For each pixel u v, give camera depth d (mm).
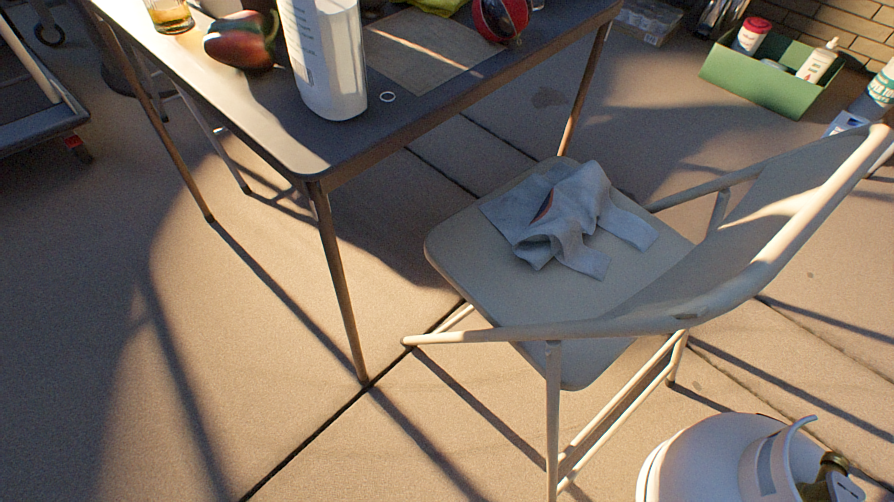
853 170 476
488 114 1773
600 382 1135
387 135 582
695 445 766
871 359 1214
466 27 756
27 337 1126
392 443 1022
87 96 1709
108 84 1721
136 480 951
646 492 847
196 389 1071
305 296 1238
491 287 769
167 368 1098
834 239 1471
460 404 1083
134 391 1061
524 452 1025
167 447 992
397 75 661
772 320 1272
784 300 1315
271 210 1418
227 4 673
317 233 1372
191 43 684
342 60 524
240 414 1042
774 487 682
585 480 997
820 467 704
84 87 1741
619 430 1066
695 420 1090
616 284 789
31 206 1376
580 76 1972
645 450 1042
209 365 1108
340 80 541
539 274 793
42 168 1473
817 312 1296
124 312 1181
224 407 1050
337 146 562
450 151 1630
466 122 1736
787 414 1113
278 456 993
